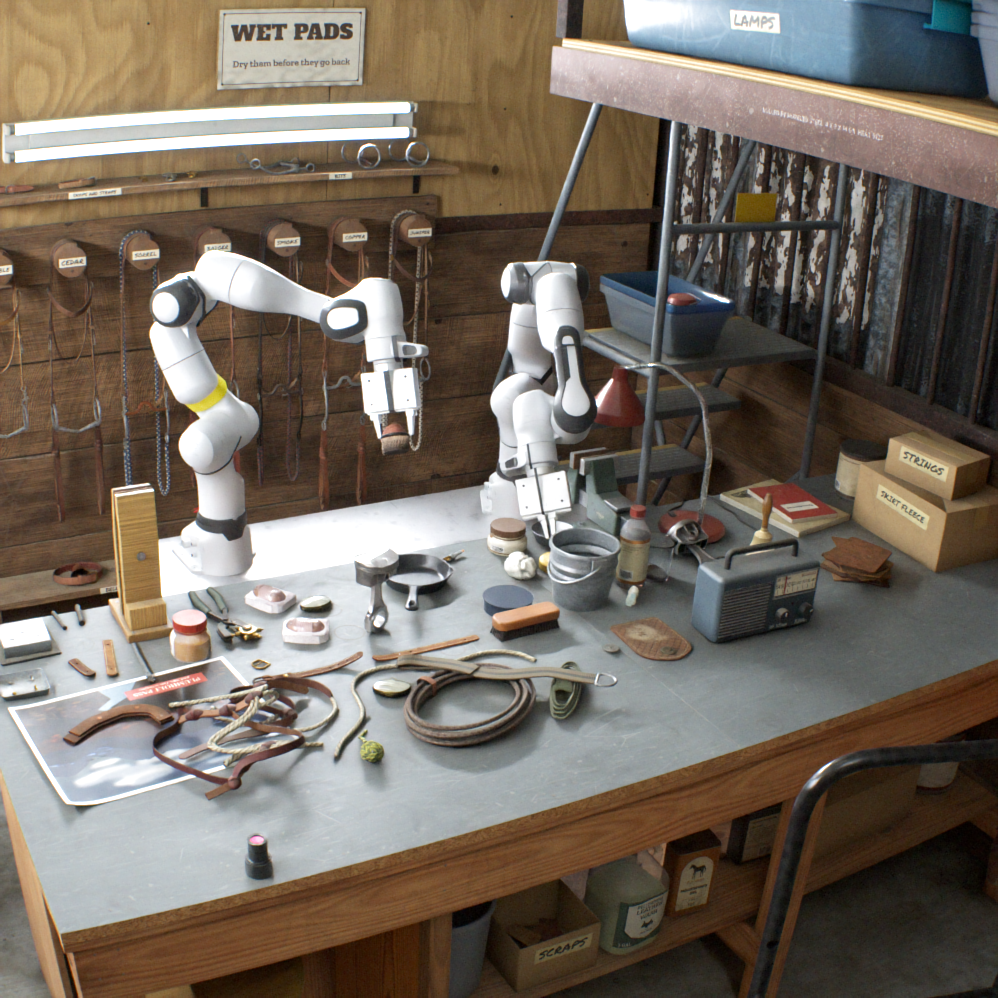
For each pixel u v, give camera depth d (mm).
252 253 3808
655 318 3343
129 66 3419
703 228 3297
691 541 3067
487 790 2199
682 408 3916
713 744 2366
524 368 3390
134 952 1865
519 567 2935
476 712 2427
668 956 3148
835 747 2542
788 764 2482
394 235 3977
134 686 2417
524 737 2358
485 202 4162
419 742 2322
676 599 2901
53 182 3439
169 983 1922
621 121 4298
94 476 3838
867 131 1875
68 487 3806
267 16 3551
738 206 3359
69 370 3674
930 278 3536
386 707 2422
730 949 3177
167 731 2272
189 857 1966
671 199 3214
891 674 2632
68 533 3860
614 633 2740
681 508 3379
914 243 3565
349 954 2633
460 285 4232
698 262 4111
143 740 2253
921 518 3123
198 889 1896
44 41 3263
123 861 1937
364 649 2616
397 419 4304
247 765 2132
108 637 2581
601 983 3047
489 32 3934
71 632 2586
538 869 2235
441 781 2215
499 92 4034
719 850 2820
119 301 3676
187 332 2918
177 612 2701
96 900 1842
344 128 3729
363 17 3698
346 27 3685
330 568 2941
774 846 2750
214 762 2212
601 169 4332
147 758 2203
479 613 2789
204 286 2835
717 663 2645
